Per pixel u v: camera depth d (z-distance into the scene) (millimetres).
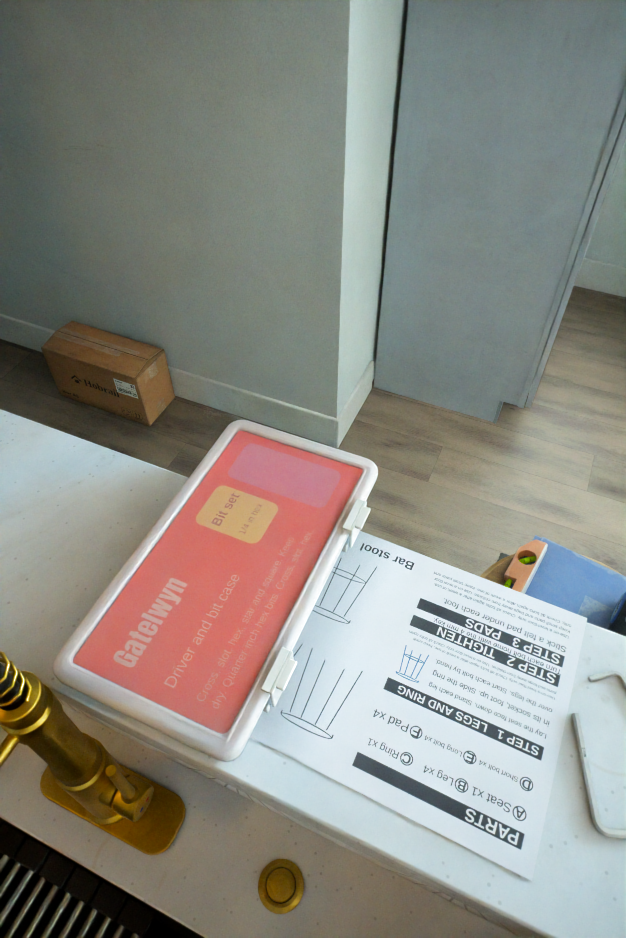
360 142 1571
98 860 656
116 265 2095
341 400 2162
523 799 461
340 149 1499
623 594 994
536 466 2209
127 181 1830
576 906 420
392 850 441
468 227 1866
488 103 1614
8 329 2609
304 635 546
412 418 2367
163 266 2009
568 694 512
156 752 725
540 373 2116
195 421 2361
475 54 1550
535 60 1507
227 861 655
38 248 2197
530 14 1449
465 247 1913
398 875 646
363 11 1348
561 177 1665
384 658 532
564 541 2003
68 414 2387
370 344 2294
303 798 463
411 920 622
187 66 1511
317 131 1491
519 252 1855
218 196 1736
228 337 2115
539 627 550
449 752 483
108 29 1528
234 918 623
